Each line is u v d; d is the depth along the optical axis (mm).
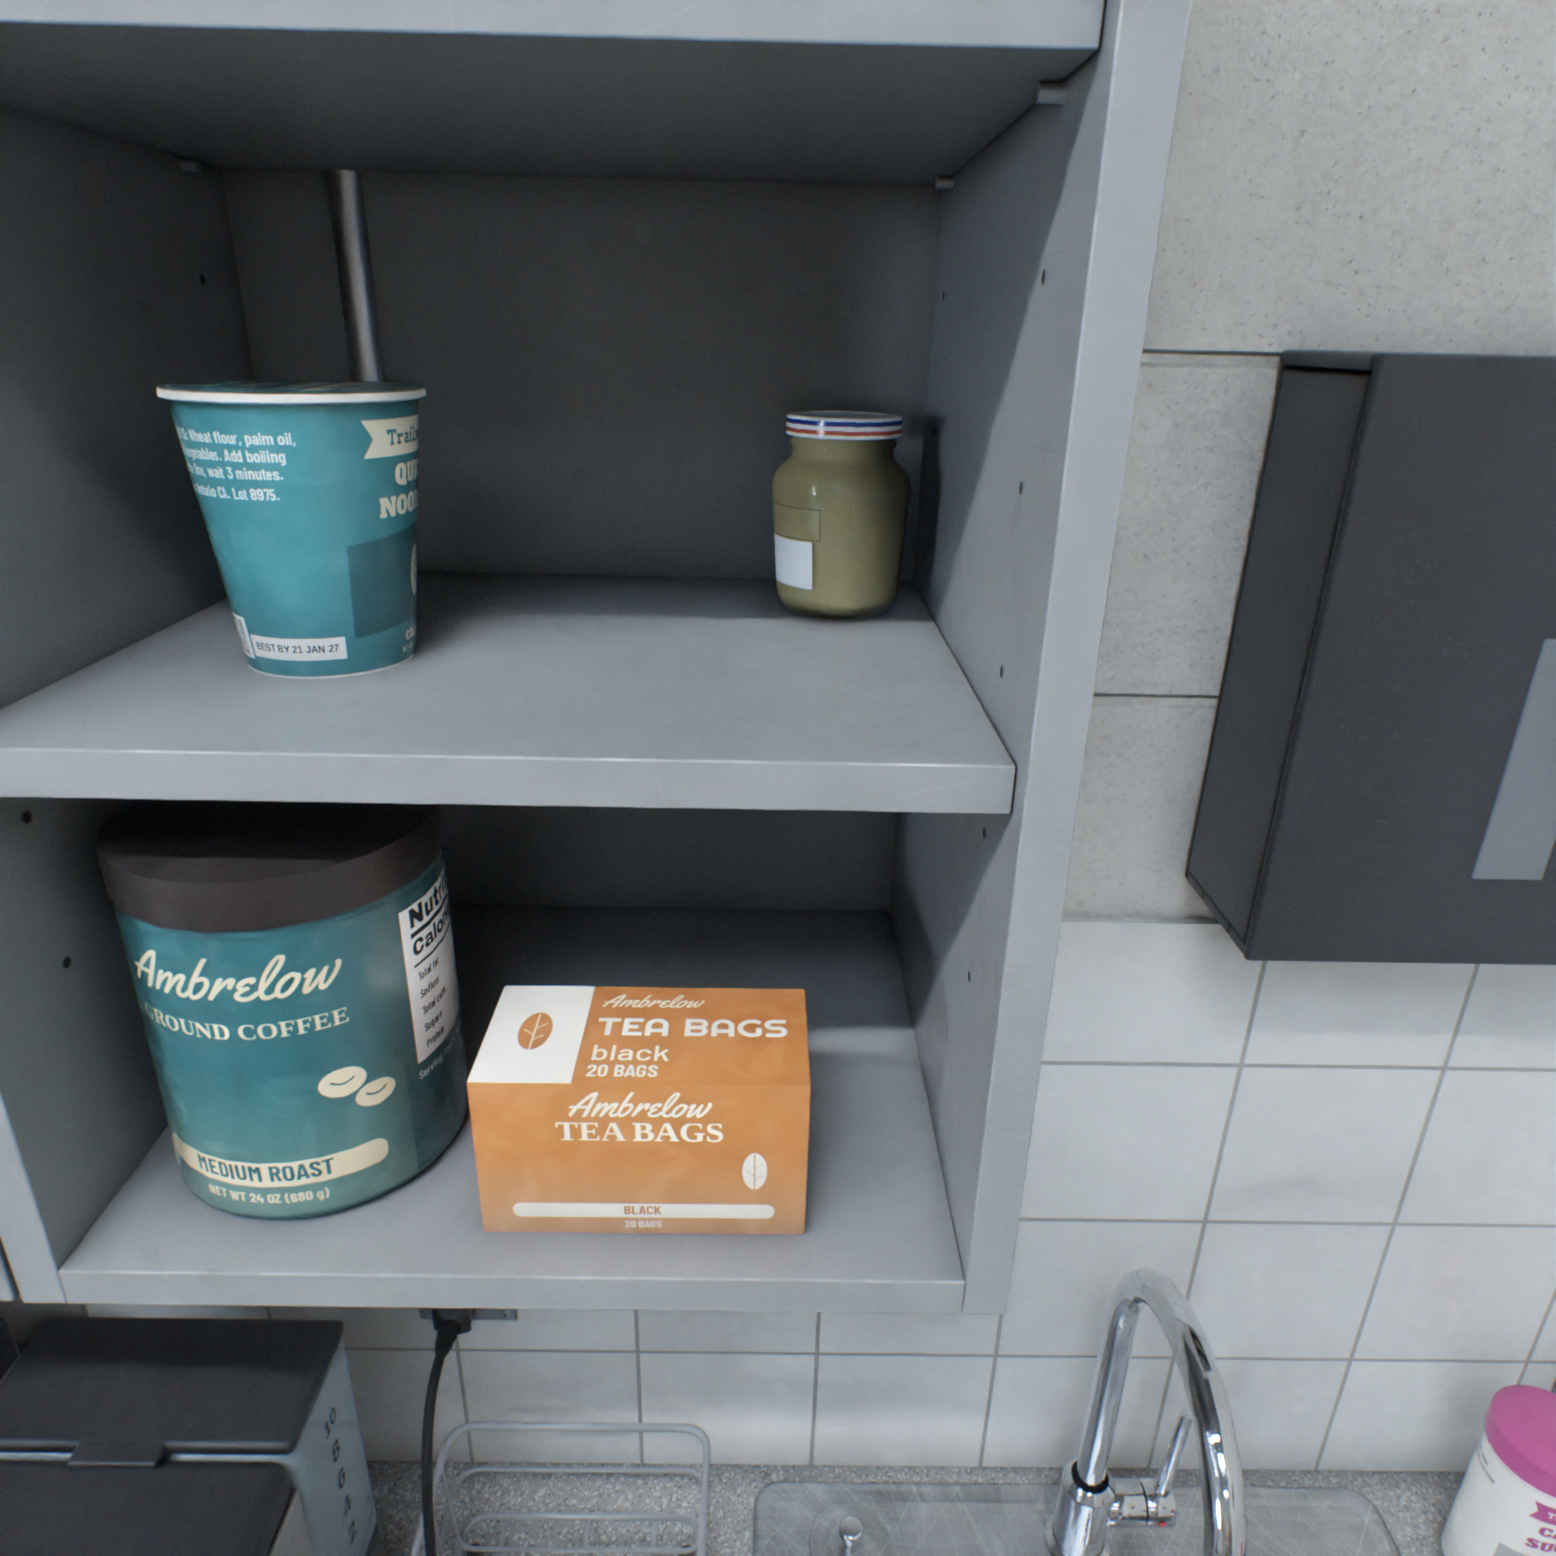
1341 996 765
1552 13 546
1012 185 383
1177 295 596
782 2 276
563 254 557
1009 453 381
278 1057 420
